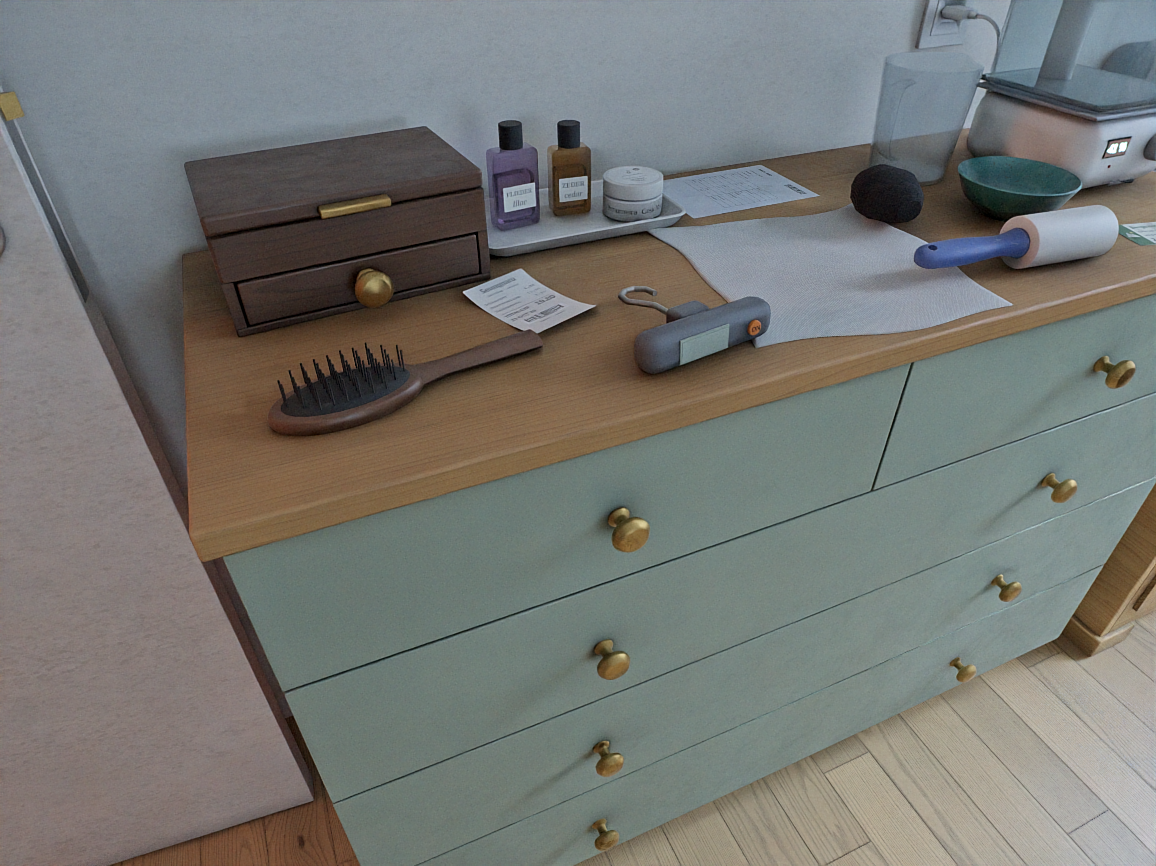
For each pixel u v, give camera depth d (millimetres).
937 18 1020
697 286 724
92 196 749
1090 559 1145
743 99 982
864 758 1240
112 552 789
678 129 970
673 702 859
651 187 816
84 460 718
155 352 863
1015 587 1008
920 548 889
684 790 1019
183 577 840
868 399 677
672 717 880
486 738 744
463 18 793
